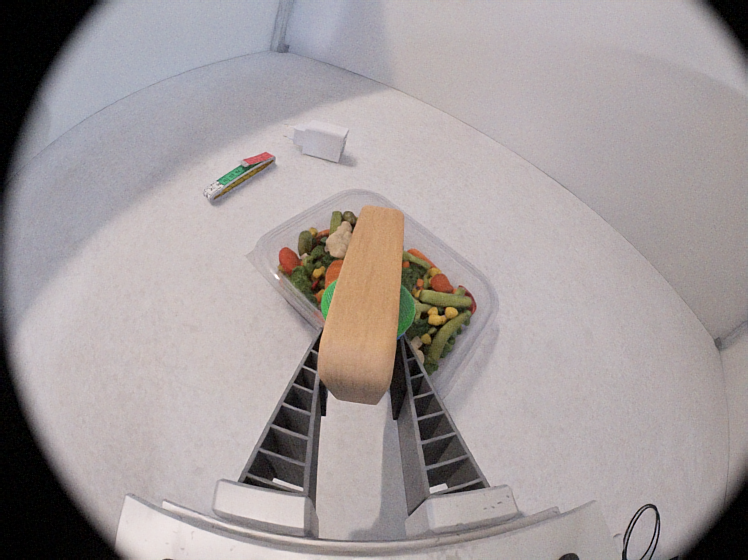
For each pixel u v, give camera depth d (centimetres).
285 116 42.6
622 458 23.4
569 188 62.4
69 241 16.9
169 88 40.3
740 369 41.0
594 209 62.0
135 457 11.2
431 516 5.5
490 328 29.7
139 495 9.4
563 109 51.2
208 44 46.6
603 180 56.4
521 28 43.0
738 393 37.3
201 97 40.5
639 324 40.9
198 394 16.8
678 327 47.9
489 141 62.2
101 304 16.3
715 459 25.9
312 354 10.9
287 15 58.4
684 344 44.9
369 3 51.0
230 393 18.0
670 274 58.5
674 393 33.7
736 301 46.0
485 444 21.7
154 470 11.5
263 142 36.6
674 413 30.7
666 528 15.6
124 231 21.2
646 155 46.4
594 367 31.1
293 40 65.2
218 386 17.9
